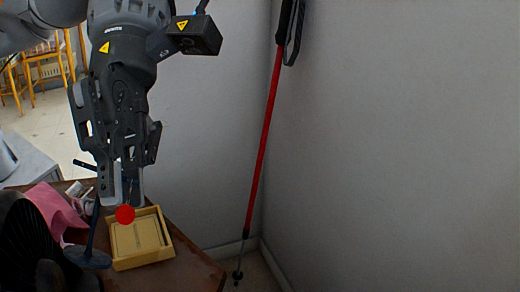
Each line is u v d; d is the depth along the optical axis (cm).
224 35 64.7
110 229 48.1
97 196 22.9
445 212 31.0
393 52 35.6
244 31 66.2
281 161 75.6
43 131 170.5
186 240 49.1
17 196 21.4
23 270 17.1
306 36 54.6
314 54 53.3
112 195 21.5
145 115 28.0
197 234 90.6
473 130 26.3
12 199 19.9
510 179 22.3
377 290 44.9
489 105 24.0
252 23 66.0
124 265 41.1
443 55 28.5
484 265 25.1
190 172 78.2
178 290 39.8
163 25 29.7
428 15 29.0
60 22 37.1
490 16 21.7
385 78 38.0
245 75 71.8
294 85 62.5
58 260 30.6
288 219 77.6
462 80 26.7
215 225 91.9
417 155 34.7
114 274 40.4
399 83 35.8
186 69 64.7
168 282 40.8
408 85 34.4
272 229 90.9
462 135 27.8
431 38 29.5
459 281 28.5
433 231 32.9
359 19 40.3
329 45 48.5
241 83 72.3
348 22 42.7
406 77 34.4
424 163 33.7
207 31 25.2
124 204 23.9
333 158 53.4
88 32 27.6
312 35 52.6
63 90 237.7
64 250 20.3
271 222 90.7
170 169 75.1
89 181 60.3
